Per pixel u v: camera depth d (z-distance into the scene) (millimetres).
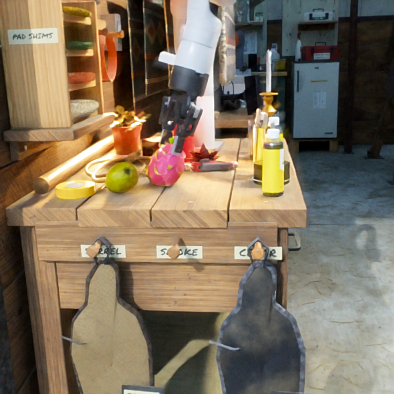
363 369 1966
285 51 6304
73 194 1067
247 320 987
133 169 1059
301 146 6510
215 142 1606
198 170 1270
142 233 998
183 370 1465
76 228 1010
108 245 991
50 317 1086
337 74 5826
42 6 977
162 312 1786
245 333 989
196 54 1029
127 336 1030
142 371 1048
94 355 1038
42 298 1077
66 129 1015
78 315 1034
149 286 1047
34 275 1065
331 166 5356
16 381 1079
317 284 2687
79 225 1007
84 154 1366
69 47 1032
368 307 2433
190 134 1049
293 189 1088
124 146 1507
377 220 3646
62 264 1056
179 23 1414
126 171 1052
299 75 5874
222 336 1011
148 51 1775
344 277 2759
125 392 1058
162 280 1041
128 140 1502
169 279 1039
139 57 1886
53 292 1070
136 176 1069
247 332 989
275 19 6243
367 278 2738
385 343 2130
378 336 2187
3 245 1024
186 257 1000
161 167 1092
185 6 1368
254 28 6276
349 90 5809
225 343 1004
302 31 6225
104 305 1016
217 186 1130
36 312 1087
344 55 6260
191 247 993
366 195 4269
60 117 1027
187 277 1033
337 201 4128
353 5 5583
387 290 2596
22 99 1026
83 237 1013
